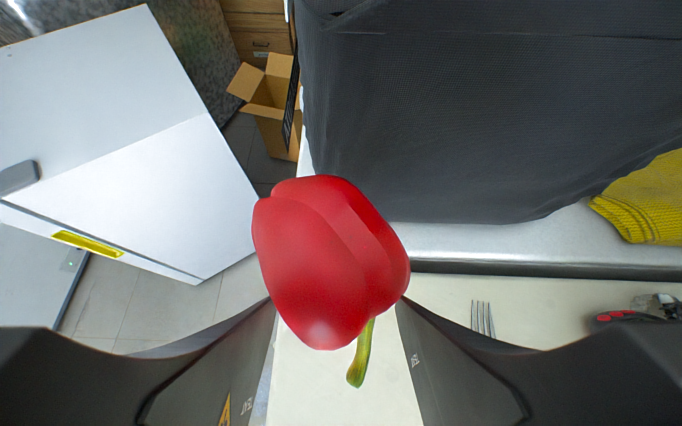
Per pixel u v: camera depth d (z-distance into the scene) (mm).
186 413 63
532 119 163
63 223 623
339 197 116
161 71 641
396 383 275
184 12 1133
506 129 172
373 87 147
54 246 1132
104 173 568
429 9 112
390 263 113
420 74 139
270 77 1301
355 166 219
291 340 291
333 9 122
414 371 114
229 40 1436
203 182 750
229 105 1600
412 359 116
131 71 640
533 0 108
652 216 310
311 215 114
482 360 65
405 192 248
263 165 1548
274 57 1279
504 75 137
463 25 117
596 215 357
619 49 123
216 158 707
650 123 164
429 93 147
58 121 573
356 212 115
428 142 188
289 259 108
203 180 744
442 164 211
